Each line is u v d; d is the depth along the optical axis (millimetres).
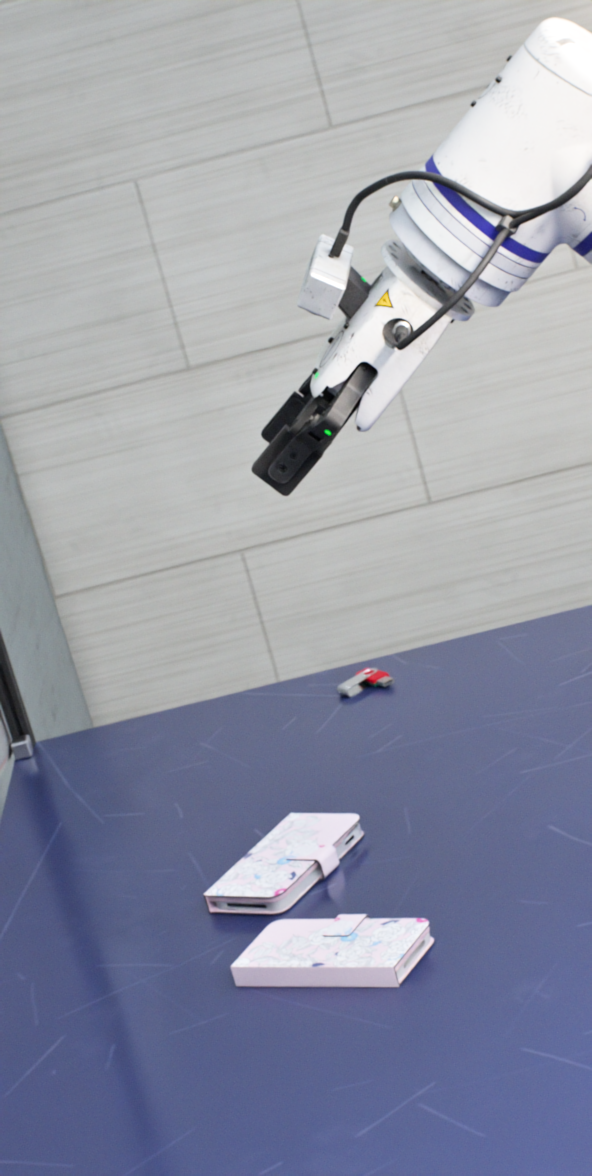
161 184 3662
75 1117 2284
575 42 1863
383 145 3643
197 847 2708
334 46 3604
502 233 1880
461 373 3737
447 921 2431
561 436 3763
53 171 3658
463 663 2961
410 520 3802
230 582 3832
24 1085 2357
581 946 2328
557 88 1854
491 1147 2081
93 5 3590
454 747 2767
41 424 3764
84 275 3700
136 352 3732
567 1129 2076
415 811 2654
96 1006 2456
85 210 3673
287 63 3611
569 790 2609
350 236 3681
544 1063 2171
